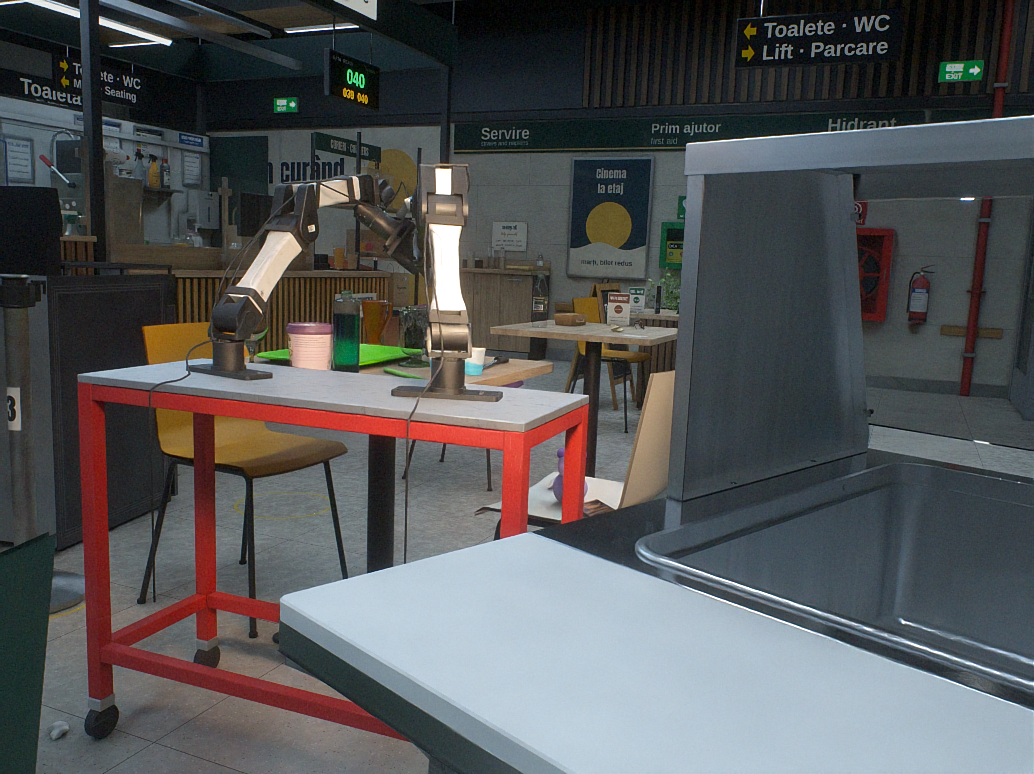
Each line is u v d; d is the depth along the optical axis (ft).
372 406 4.916
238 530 10.659
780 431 3.398
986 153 2.148
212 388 5.325
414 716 1.618
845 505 3.224
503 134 30.412
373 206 6.651
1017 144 2.098
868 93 25.551
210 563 6.895
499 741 1.445
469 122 30.905
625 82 28.491
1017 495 3.290
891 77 25.360
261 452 8.330
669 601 2.023
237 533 10.545
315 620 1.848
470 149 30.984
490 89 30.367
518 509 4.659
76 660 7.177
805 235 3.331
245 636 7.746
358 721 5.218
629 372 21.739
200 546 6.853
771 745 1.427
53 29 22.245
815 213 3.360
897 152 2.300
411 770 5.827
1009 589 3.313
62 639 7.547
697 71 27.449
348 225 33.319
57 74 30.399
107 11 33.295
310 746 6.063
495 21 29.998
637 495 6.325
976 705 1.588
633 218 28.827
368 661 1.710
